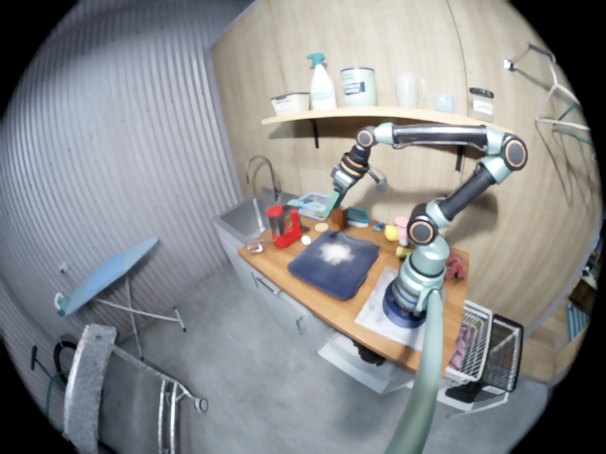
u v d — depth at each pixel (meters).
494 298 0.501
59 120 0.381
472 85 0.284
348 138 0.805
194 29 0.860
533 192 0.245
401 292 0.415
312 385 0.963
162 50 0.793
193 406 0.803
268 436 0.653
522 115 0.173
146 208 1.278
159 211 1.381
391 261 0.670
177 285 1.692
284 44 0.689
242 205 1.429
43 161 0.368
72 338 0.677
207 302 1.704
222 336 1.368
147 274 1.403
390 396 0.761
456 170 0.501
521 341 0.256
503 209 0.389
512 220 0.363
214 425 0.694
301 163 1.118
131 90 0.805
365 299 0.558
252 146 1.391
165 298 1.606
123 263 0.972
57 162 0.502
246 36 0.782
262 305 1.621
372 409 0.721
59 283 0.643
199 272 1.859
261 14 0.605
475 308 0.567
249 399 0.900
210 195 1.716
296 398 0.893
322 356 1.055
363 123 0.708
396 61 0.439
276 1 0.495
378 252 0.726
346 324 0.498
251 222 1.530
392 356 0.377
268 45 0.748
